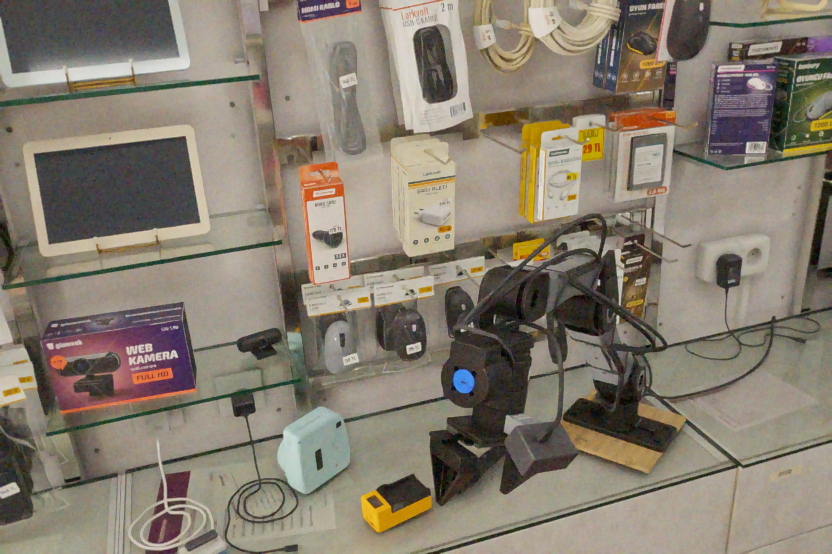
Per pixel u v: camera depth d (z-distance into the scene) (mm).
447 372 836
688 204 1577
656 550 1286
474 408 910
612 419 1333
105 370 1160
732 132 1392
